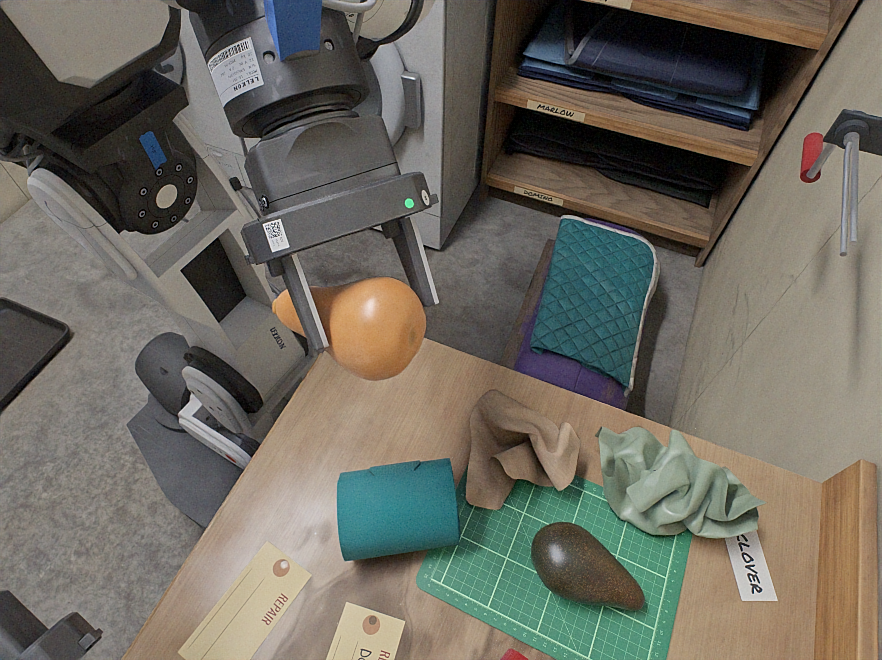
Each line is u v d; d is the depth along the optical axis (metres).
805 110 1.303
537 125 1.907
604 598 0.515
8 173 1.907
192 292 0.701
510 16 1.549
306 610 0.548
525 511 0.600
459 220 1.964
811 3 1.301
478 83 1.638
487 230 1.938
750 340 1.103
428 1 0.545
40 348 1.654
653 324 1.721
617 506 0.587
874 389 0.620
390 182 0.346
